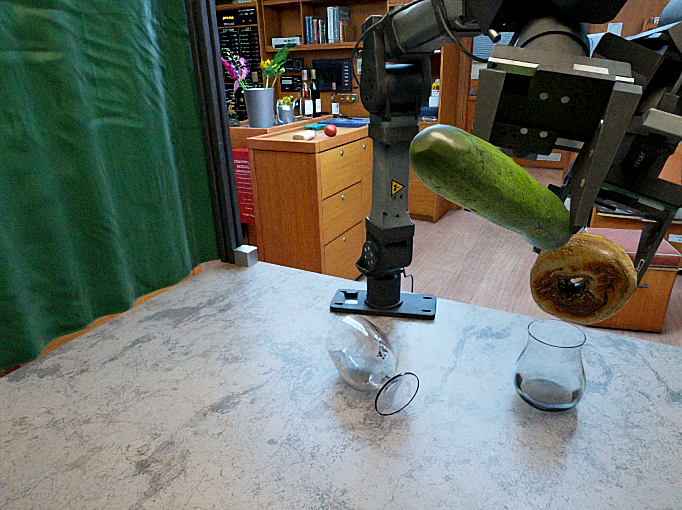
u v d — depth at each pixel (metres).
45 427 0.582
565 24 0.370
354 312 0.822
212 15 0.873
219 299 0.890
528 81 0.350
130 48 0.785
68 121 0.719
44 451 0.545
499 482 0.488
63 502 0.480
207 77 0.894
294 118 2.727
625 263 0.414
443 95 3.538
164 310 0.855
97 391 0.645
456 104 3.893
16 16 0.648
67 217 0.756
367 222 0.774
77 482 0.503
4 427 0.584
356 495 0.478
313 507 0.466
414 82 0.652
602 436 0.542
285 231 2.410
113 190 0.818
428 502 0.468
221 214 1.017
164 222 0.905
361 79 0.676
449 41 0.559
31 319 0.715
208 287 0.939
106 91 0.773
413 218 3.989
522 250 3.282
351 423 0.574
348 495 0.478
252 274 0.992
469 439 0.544
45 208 0.714
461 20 0.478
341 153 2.369
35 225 0.711
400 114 0.663
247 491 0.486
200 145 0.972
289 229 2.393
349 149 2.442
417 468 0.507
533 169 5.644
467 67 3.744
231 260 1.042
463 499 0.470
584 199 0.328
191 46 0.886
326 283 0.941
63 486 0.499
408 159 0.706
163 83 0.876
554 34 0.367
